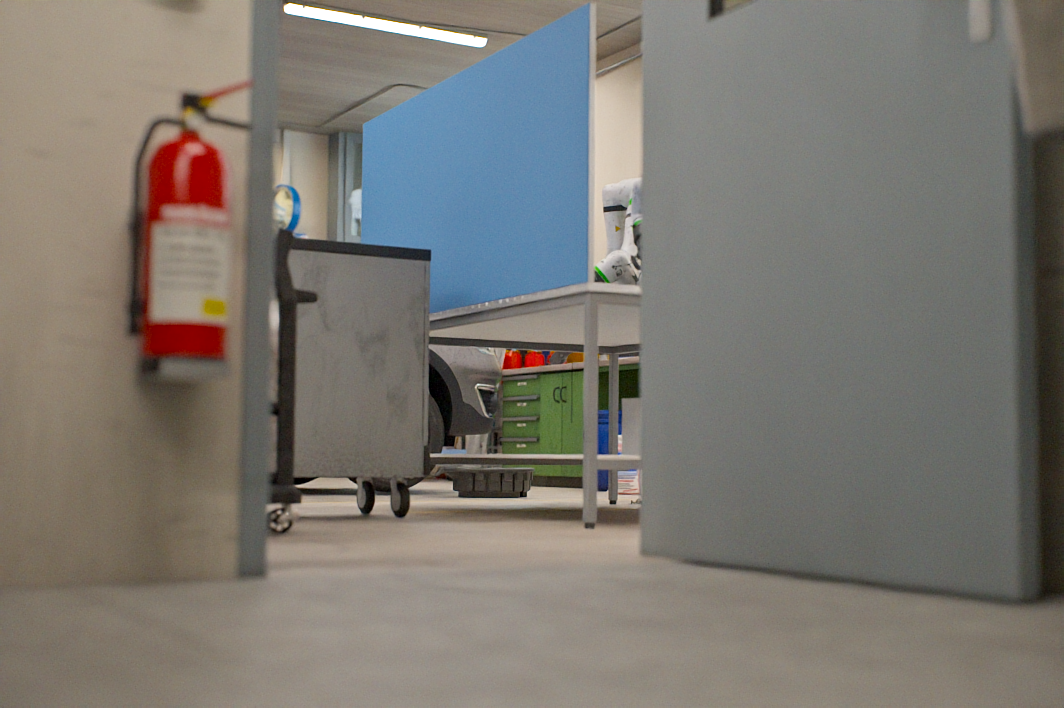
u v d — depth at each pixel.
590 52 4.414
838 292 2.562
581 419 9.626
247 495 2.527
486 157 5.012
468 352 7.987
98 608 2.009
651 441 3.176
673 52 3.145
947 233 2.325
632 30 10.486
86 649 1.592
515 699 1.292
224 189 2.387
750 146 2.817
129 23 2.471
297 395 4.727
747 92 2.834
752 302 2.790
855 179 2.533
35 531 2.345
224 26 2.559
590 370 4.361
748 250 2.809
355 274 4.858
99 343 2.415
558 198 4.541
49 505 2.359
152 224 2.348
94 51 2.438
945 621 1.947
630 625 1.866
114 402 2.422
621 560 3.031
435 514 5.273
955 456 2.289
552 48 4.617
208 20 2.544
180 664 1.486
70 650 1.583
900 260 2.421
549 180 4.598
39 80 2.388
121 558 2.414
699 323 2.951
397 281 4.937
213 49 2.546
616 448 6.569
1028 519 2.177
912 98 2.411
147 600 2.123
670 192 3.132
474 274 5.058
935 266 2.346
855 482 2.500
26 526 2.338
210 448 2.503
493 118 4.976
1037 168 2.477
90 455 2.397
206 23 2.542
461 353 7.948
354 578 2.532
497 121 4.947
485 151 5.021
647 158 3.238
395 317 4.926
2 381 2.332
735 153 2.862
